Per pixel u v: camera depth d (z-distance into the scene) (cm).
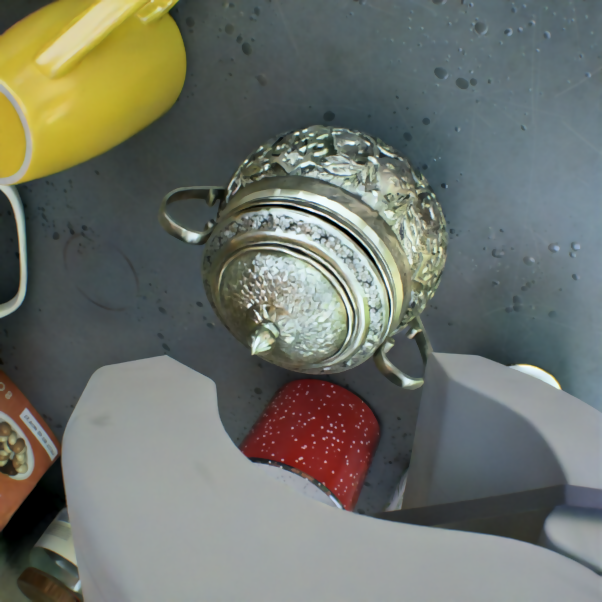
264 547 7.5
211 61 34.3
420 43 29.9
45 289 50.5
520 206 32.8
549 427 10.6
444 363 14.3
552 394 12.3
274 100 34.4
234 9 32.1
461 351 39.4
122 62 30.1
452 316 38.2
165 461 9.0
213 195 31.2
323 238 27.0
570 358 36.7
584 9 26.0
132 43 30.7
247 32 32.6
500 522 11.6
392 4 29.2
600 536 7.8
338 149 29.2
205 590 6.7
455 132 31.9
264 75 33.8
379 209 28.5
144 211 42.1
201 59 34.4
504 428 11.6
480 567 7.3
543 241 33.4
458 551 7.6
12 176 29.1
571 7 26.2
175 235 29.4
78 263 47.3
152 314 47.4
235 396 49.2
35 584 58.7
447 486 13.4
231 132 36.5
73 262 47.5
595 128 29.0
